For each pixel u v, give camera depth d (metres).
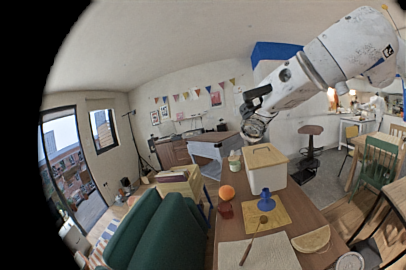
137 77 1.629
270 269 0.193
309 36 1.299
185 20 0.765
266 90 0.164
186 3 0.506
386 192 0.242
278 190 0.544
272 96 0.165
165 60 1.537
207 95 2.422
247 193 0.562
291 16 0.866
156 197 0.588
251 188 0.539
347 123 2.325
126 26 0.370
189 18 0.754
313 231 0.263
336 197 1.132
